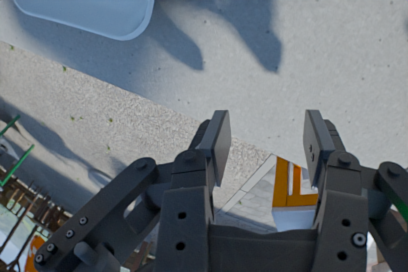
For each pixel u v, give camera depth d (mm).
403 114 114
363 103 122
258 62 127
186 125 1221
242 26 114
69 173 2420
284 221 538
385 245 53
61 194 3450
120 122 1368
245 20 111
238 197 1610
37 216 3318
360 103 122
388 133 129
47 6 107
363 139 141
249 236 52
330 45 105
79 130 1601
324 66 115
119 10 112
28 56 1151
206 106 164
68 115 1500
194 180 70
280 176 591
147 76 158
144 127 1335
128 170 79
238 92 147
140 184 73
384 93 111
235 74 138
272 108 148
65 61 166
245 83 141
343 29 96
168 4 114
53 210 3956
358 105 124
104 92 1210
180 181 71
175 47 135
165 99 169
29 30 148
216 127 98
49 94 1385
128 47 143
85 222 59
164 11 118
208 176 83
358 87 116
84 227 58
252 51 123
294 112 145
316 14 96
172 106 173
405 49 87
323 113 138
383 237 56
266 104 147
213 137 92
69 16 107
